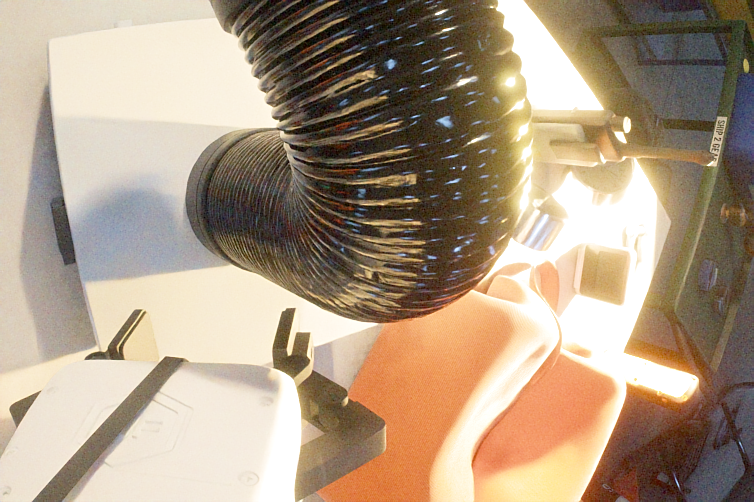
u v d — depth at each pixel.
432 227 0.139
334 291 0.177
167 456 0.143
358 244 0.148
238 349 0.323
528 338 0.481
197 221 0.276
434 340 0.470
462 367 0.457
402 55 0.117
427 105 0.121
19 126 0.315
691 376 0.641
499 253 0.165
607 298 0.646
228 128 0.297
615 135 0.493
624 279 0.625
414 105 0.121
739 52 1.207
